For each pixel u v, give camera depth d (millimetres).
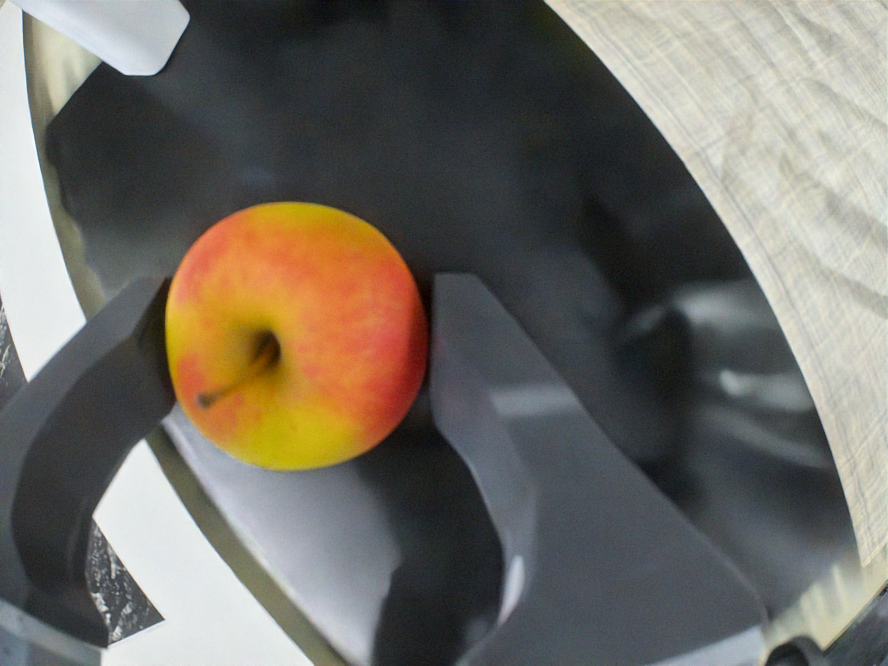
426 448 130
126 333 76
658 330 127
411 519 131
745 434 125
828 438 122
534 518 57
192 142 135
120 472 132
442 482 130
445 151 130
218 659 132
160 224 136
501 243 129
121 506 133
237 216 85
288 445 82
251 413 79
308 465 89
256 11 134
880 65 119
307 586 132
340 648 132
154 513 130
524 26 129
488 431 76
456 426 89
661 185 127
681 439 126
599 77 128
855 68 120
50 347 135
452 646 129
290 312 79
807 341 123
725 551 125
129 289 86
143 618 136
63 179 139
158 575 133
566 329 129
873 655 387
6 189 140
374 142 132
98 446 72
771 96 123
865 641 394
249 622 127
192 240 135
